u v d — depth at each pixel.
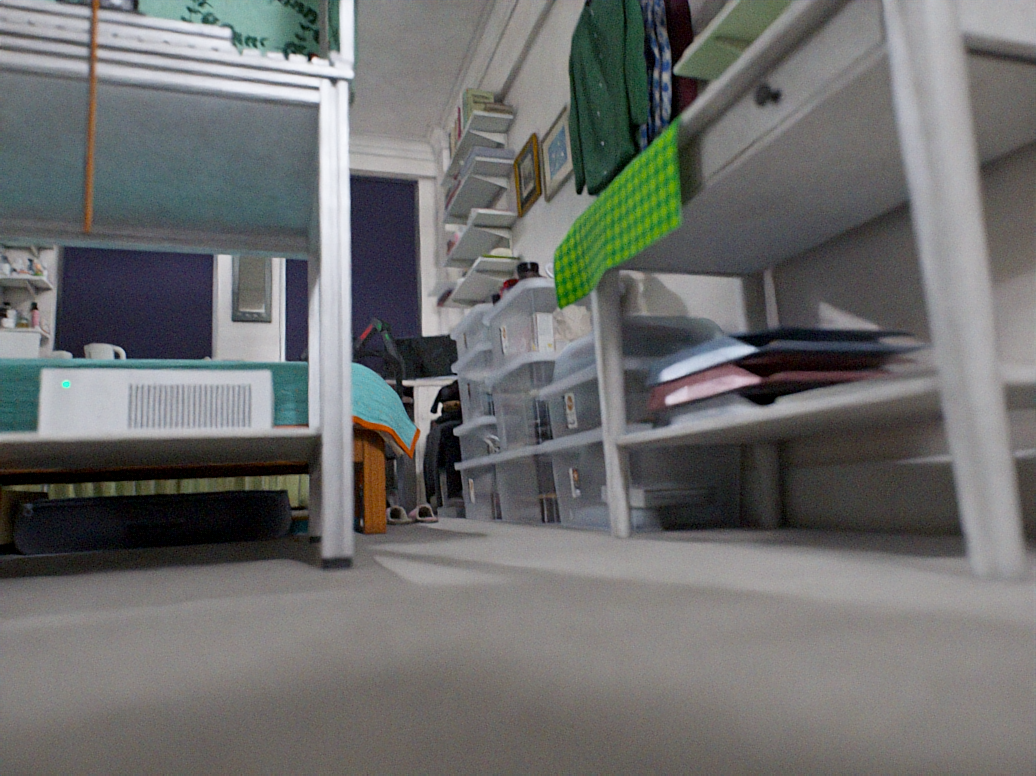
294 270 5.009
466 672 0.449
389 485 4.939
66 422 1.333
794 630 0.530
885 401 0.913
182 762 0.317
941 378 0.795
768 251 1.616
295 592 0.897
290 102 1.276
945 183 0.787
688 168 1.311
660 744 0.309
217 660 0.522
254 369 2.270
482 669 0.455
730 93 1.161
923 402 0.948
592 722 0.342
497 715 0.360
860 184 1.272
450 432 3.539
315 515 1.950
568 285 1.722
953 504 1.297
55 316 4.560
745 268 1.735
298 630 0.628
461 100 4.107
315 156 1.541
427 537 1.977
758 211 1.374
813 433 1.483
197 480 4.048
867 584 0.742
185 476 3.030
